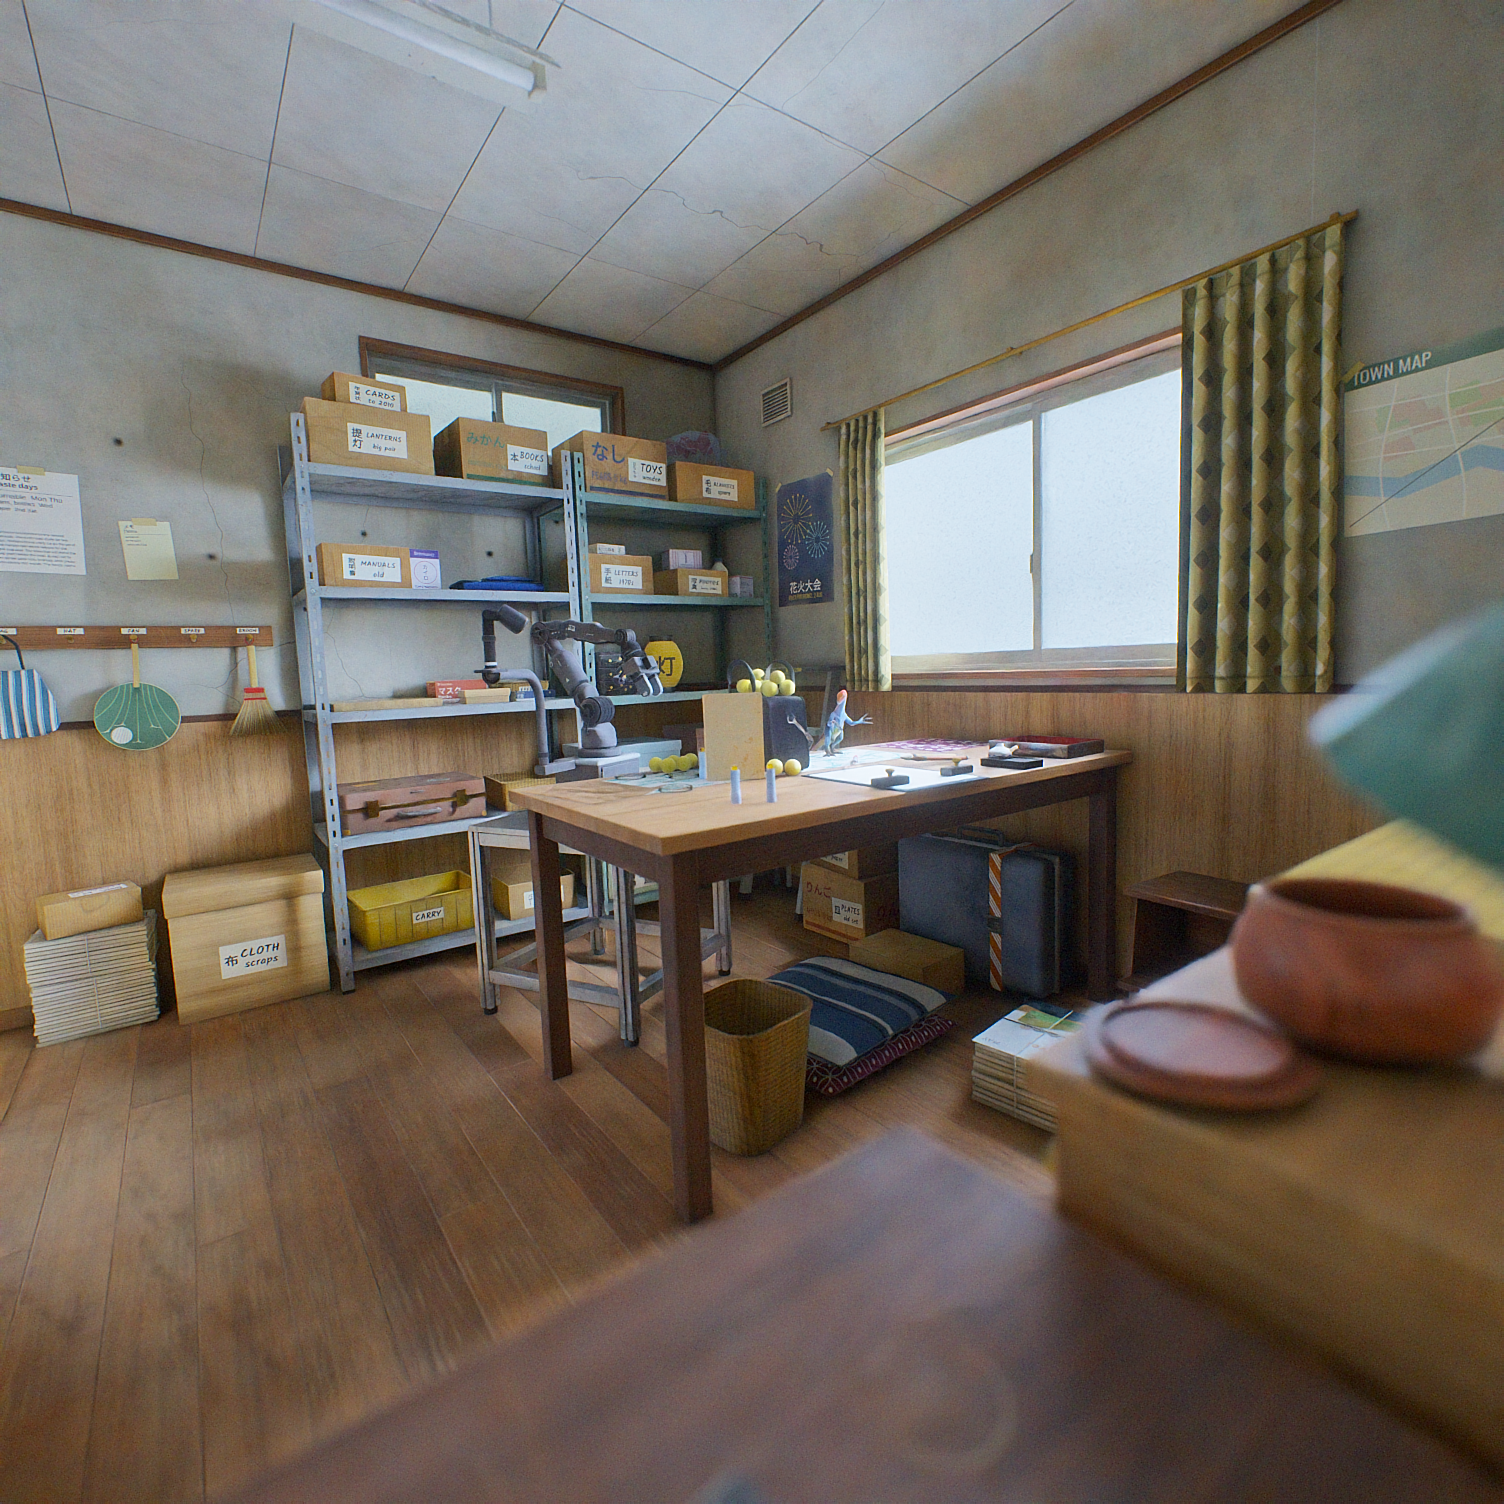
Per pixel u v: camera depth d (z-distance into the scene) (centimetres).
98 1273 133.8
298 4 128.0
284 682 269.7
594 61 180.0
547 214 239.3
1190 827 207.8
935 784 170.3
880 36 175.9
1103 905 218.6
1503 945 53.7
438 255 260.1
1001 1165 153.2
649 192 230.2
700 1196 140.7
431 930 269.4
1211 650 197.4
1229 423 185.3
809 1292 36.8
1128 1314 34.9
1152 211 202.3
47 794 234.7
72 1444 103.5
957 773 181.3
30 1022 235.1
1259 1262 36.7
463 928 276.3
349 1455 29.8
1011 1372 32.3
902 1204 42.5
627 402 340.2
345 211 233.9
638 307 302.8
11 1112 186.3
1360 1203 33.0
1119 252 210.0
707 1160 141.2
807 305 306.5
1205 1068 40.9
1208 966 58.0
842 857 277.8
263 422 262.1
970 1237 39.9
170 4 160.8
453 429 269.7
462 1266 132.2
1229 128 186.6
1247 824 196.5
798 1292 36.8
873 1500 27.5
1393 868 70.8
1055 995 228.8
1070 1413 30.4
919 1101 176.5
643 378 344.2
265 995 242.8
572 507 285.1
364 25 133.2
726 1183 150.9
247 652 259.0
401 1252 136.0
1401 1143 36.7
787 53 179.8
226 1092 191.8
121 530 241.7
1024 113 202.7
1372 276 167.4
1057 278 224.8
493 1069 198.1
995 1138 161.9
